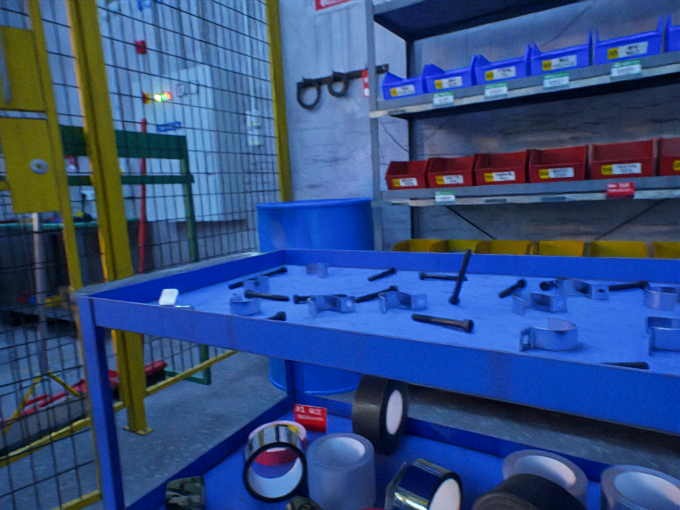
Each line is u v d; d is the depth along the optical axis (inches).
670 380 11.24
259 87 106.82
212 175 107.25
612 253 68.26
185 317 20.14
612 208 74.59
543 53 68.85
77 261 50.54
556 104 76.35
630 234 73.90
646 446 62.90
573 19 73.44
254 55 106.13
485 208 84.72
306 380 82.78
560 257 27.95
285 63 102.15
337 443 29.73
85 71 65.31
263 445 27.78
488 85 62.85
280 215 79.45
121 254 70.06
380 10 70.35
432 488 23.29
